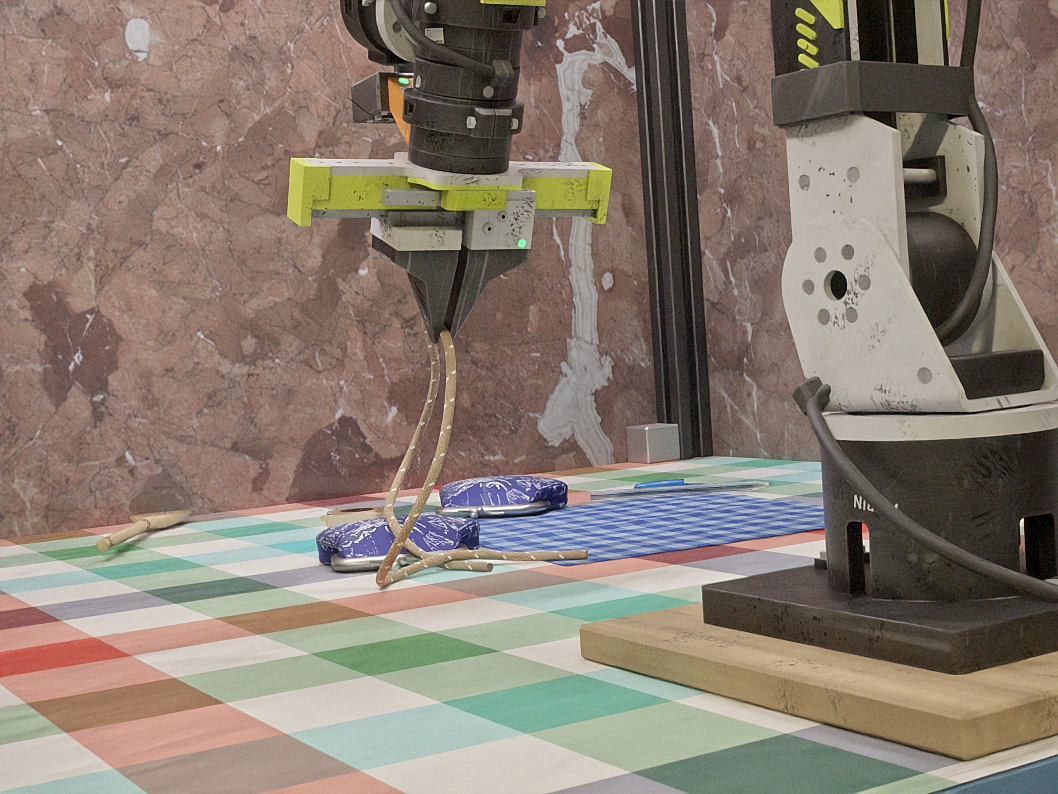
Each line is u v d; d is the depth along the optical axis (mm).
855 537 592
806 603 580
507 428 1472
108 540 1049
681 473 1398
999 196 1212
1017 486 564
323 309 1373
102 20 1270
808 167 612
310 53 1366
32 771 525
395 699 597
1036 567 617
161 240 1297
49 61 1248
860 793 443
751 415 1495
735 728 522
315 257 1369
